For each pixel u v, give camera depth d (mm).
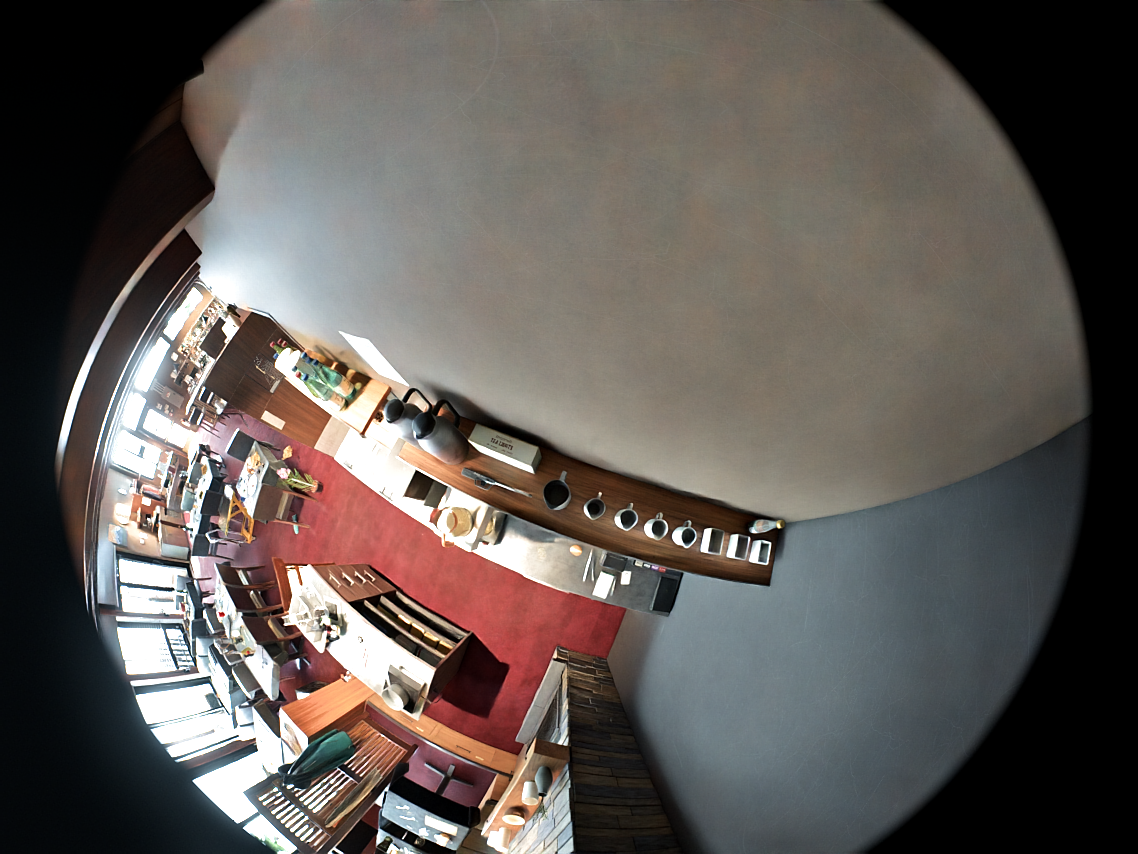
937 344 74
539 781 372
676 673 857
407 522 2247
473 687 1538
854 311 128
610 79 67
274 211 165
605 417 515
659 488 842
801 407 264
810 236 108
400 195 178
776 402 281
